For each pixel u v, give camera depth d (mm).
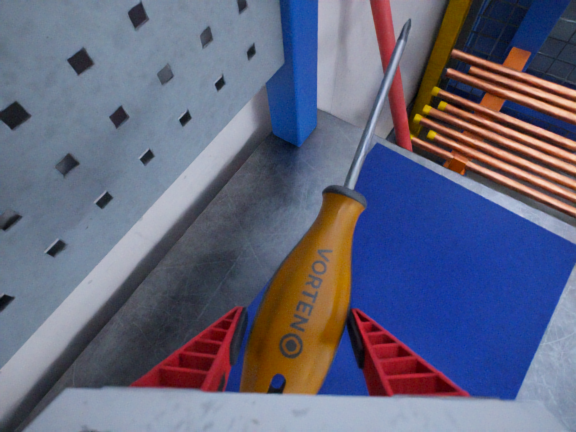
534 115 987
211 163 406
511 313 323
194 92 245
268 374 124
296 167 416
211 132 284
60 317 323
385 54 492
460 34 1036
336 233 141
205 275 364
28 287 208
